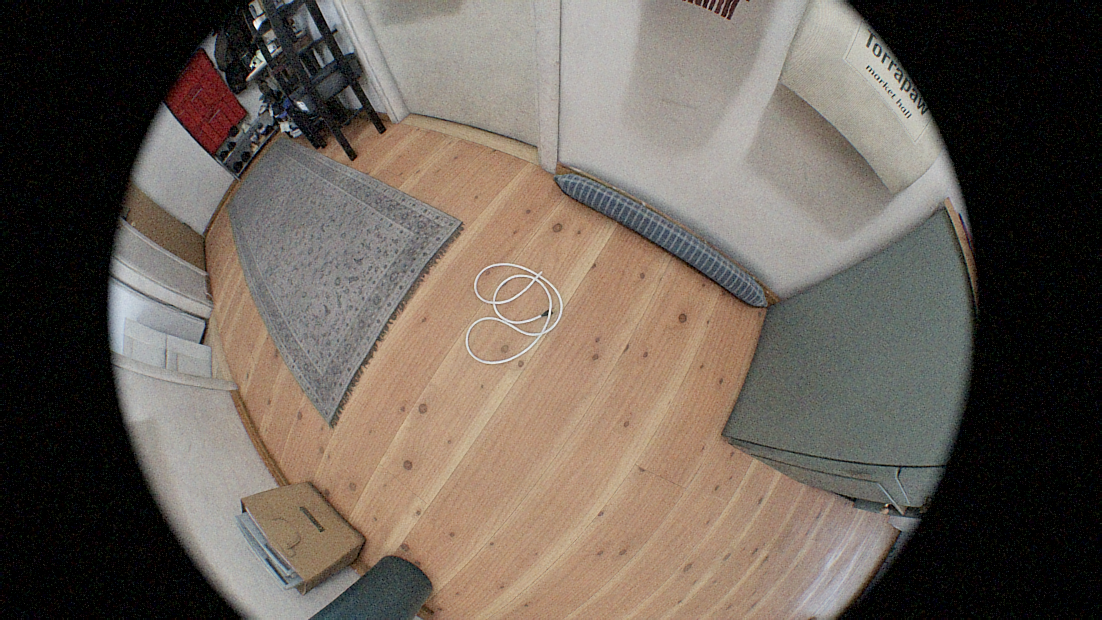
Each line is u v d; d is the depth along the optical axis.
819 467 0.228
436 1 0.342
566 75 0.457
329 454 0.582
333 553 0.346
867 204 0.211
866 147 0.115
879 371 0.177
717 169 0.464
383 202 0.814
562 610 0.435
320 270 0.751
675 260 0.727
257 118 0.936
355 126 1.011
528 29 0.403
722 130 0.373
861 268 0.288
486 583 0.475
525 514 0.549
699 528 0.504
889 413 0.121
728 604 0.356
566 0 0.262
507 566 0.497
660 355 0.654
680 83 0.339
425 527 0.531
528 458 0.594
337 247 0.773
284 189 0.918
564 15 0.300
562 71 0.450
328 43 0.381
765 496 0.506
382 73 0.683
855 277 0.306
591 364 0.654
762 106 0.266
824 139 0.213
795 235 0.435
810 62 0.095
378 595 0.286
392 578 0.377
